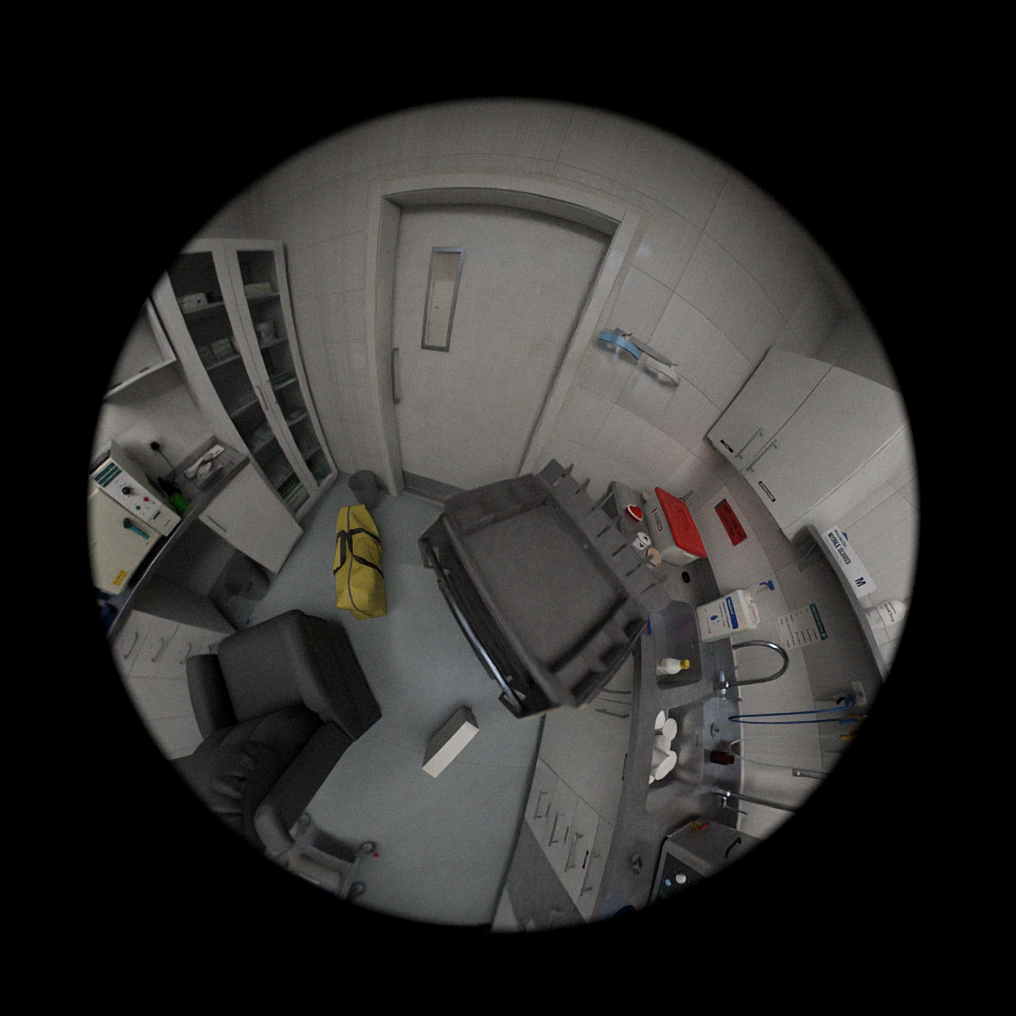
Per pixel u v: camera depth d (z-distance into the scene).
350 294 0.496
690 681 0.492
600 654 0.439
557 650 0.434
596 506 0.618
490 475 1.529
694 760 0.250
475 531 0.594
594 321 0.543
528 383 0.955
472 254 0.459
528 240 0.388
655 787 0.235
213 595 0.563
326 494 1.524
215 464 0.417
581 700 0.324
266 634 0.469
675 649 0.675
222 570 0.669
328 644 0.683
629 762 0.284
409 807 0.377
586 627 0.486
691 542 0.720
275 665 0.418
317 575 1.109
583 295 0.545
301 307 0.481
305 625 0.572
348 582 0.905
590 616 0.509
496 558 0.558
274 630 0.502
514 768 0.678
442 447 1.405
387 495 1.713
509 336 0.774
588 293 0.521
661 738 0.375
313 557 1.170
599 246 0.348
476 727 0.653
